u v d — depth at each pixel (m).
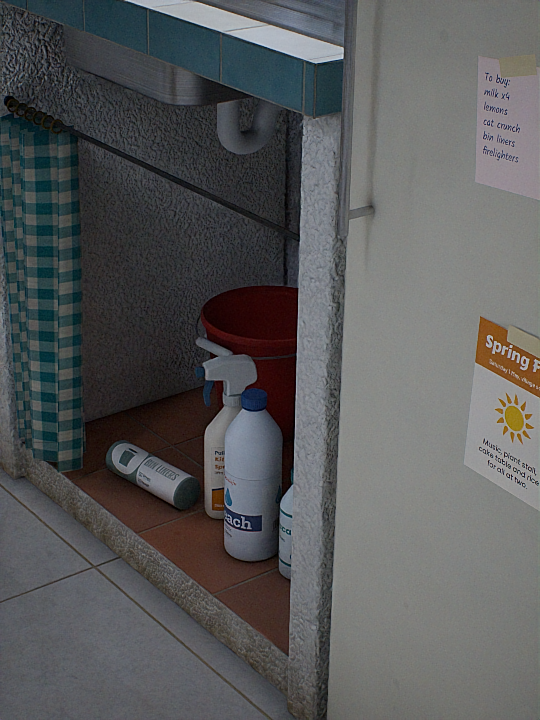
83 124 2.423
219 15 1.790
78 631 2.199
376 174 1.555
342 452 1.729
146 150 2.517
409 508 1.653
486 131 1.407
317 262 1.722
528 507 1.493
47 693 2.066
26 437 2.483
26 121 2.289
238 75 1.703
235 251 2.718
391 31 1.480
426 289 1.536
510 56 1.359
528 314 1.425
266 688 2.086
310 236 1.721
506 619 1.565
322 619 1.921
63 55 2.354
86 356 2.595
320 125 1.654
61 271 2.295
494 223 1.431
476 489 1.552
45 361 2.380
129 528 2.329
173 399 2.730
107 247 2.540
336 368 1.770
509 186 1.401
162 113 2.510
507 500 1.517
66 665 2.124
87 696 2.062
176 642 2.179
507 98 1.374
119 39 1.891
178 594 2.249
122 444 2.458
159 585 2.292
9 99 2.314
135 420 2.656
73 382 2.374
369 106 1.536
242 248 2.725
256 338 2.692
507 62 1.362
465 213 1.460
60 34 2.337
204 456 2.332
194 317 2.714
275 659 2.066
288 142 2.719
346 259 1.634
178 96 2.054
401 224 1.542
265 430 2.165
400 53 1.478
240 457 2.169
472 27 1.388
